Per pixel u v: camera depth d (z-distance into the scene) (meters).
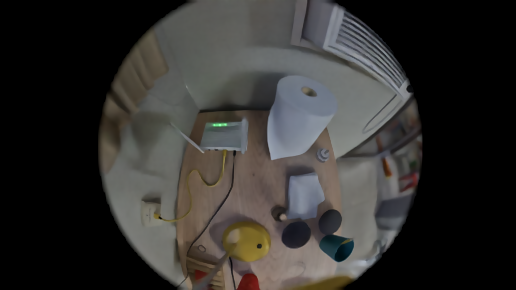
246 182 0.337
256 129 0.421
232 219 0.285
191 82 0.334
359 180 1.032
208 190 0.320
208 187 0.324
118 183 0.087
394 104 0.291
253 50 0.251
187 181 0.322
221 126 0.390
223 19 0.147
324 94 0.235
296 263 0.214
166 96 0.248
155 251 0.116
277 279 0.183
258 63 0.295
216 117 0.445
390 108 0.331
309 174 0.331
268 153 0.380
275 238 0.261
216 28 0.169
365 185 0.996
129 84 0.079
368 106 0.385
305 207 0.287
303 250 0.236
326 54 0.231
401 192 0.825
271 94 0.418
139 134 0.164
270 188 0.330
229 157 0.371
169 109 0.276
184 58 0.235
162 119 0.249
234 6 0.113
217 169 0.351
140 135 0.168
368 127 0.548
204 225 0.268
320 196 0.305
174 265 0.150
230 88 0.387
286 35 0.200
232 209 0.299
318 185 0.320
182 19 0.104
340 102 0.412
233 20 0.155
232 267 0.204
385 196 0.877
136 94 0.106
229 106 0.478
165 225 0.209
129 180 0.123
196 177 0.335
